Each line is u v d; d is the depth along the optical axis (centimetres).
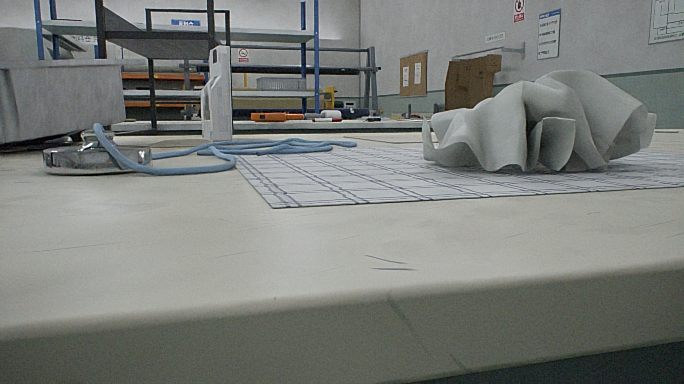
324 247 16.1
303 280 13.0
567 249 15.8
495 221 19.9
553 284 13.6
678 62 378.9
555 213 21.5
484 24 618.8
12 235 17.8
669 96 387.1
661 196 25.7
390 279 13.0
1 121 51.3
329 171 36.3
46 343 10.4
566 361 17.2
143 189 28.5
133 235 17.8
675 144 67.1
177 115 976.0
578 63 474.6
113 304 11.4
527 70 545.3
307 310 11.8
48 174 35.6
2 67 50.0
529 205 23.3
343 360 12.2
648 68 403.5
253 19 989.9
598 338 14.2
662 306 14.7
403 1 840.0
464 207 22.9
